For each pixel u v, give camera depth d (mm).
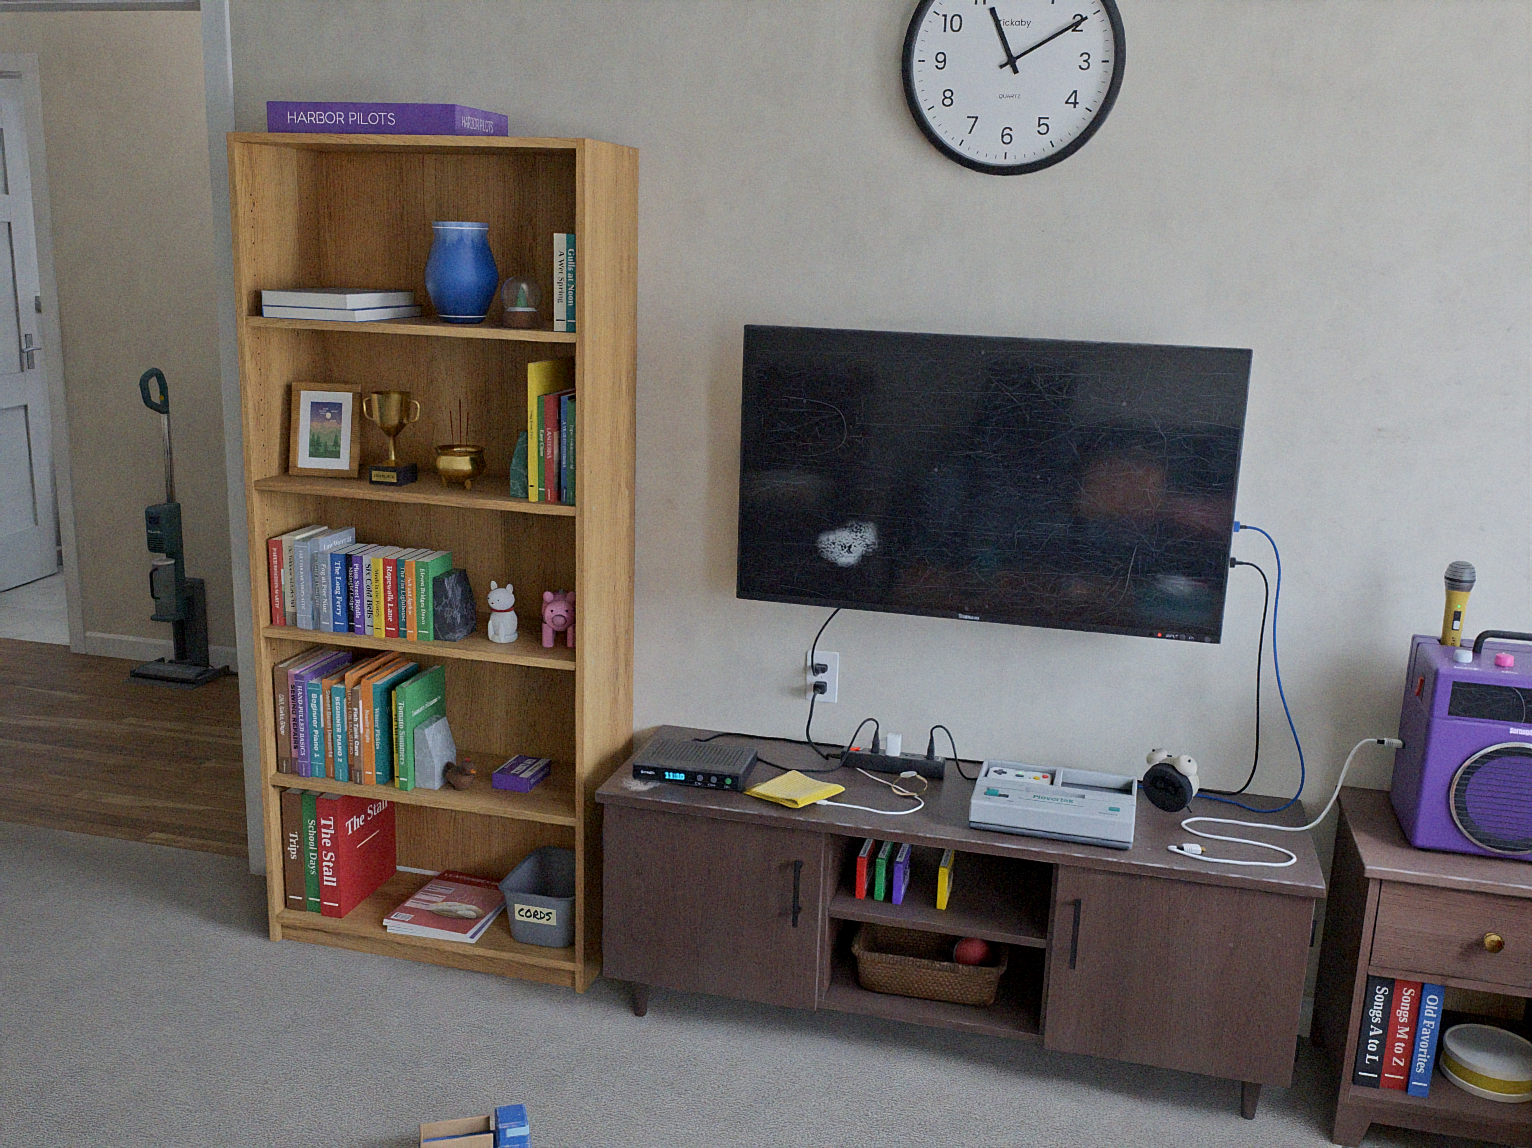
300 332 3094
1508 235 2563
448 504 2875
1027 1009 2797
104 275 4922
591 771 2970
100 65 4751
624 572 3062
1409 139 2569
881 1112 2666
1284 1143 2612
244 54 3092
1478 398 2634
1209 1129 2647
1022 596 2790
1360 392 2682
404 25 2988
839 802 2779
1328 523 2748
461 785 3069
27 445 6194
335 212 3111
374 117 2751
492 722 3293
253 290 2916
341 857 3169
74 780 4099
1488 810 2483
